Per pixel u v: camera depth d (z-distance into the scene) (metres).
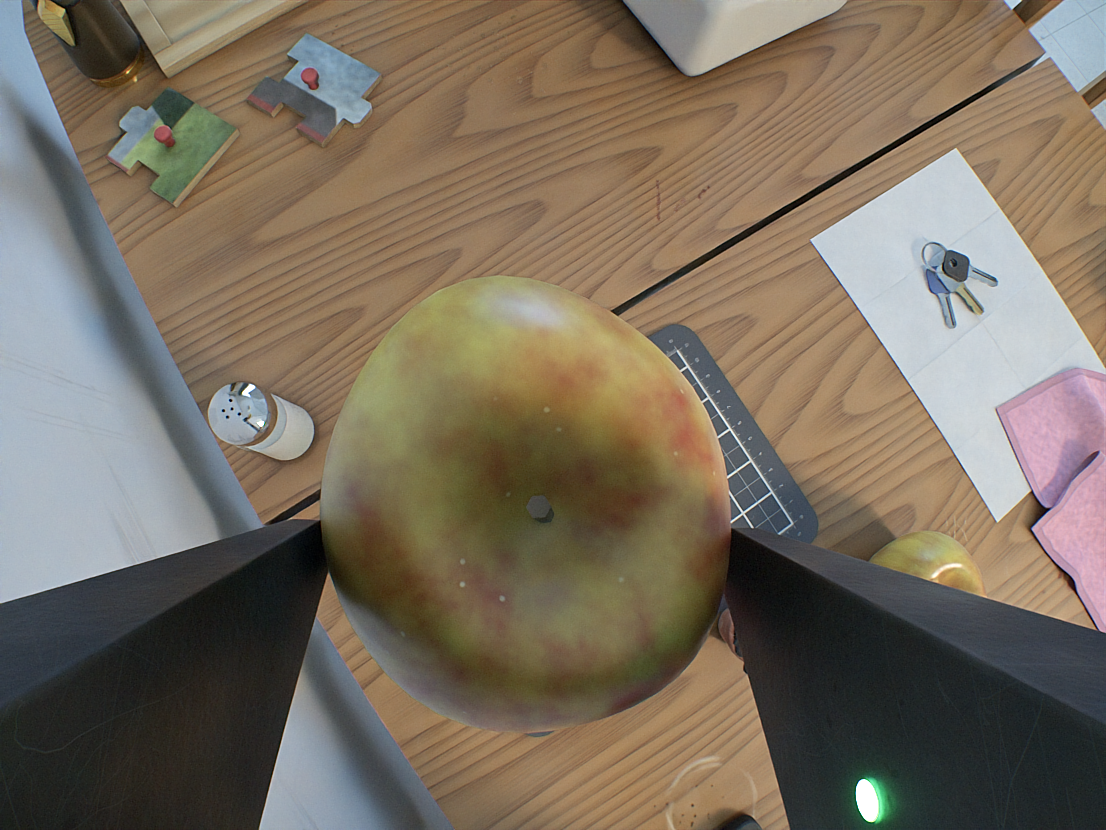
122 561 0.273
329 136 0.410
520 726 0.083
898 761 0.054
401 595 0.079
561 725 0.083
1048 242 0.455
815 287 0.426
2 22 0.496
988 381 0.426
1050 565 0.406
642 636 0.080
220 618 0.063
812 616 0.074
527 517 0.090
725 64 0.454
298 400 0.381
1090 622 0.401
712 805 0.359
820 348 0.418
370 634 0.086
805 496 0.399
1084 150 0.478
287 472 0.373
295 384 0.383
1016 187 0.461
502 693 0.078
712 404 0.402
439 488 0.079
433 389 0.079
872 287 0.430
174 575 0.063
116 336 0.415
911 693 0.053
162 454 0.384
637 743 0.362
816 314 0.423
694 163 0.435
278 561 0.081
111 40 0.375
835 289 0.428
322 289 0.395
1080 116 0.485
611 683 0.079
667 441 0.083
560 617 0.082
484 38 0.439
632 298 0.415
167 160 0.395
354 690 0.459
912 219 0.444
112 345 0.400
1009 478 0.414
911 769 0.052
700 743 0.365
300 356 0.386
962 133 0.465
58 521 0.243
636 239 0.420
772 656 0.084
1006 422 0.420
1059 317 0.442
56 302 0.349
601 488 0.088
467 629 0.078
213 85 0.414
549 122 0.431
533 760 0.355
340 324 0.392
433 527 0.079
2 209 0.336
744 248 0.427
